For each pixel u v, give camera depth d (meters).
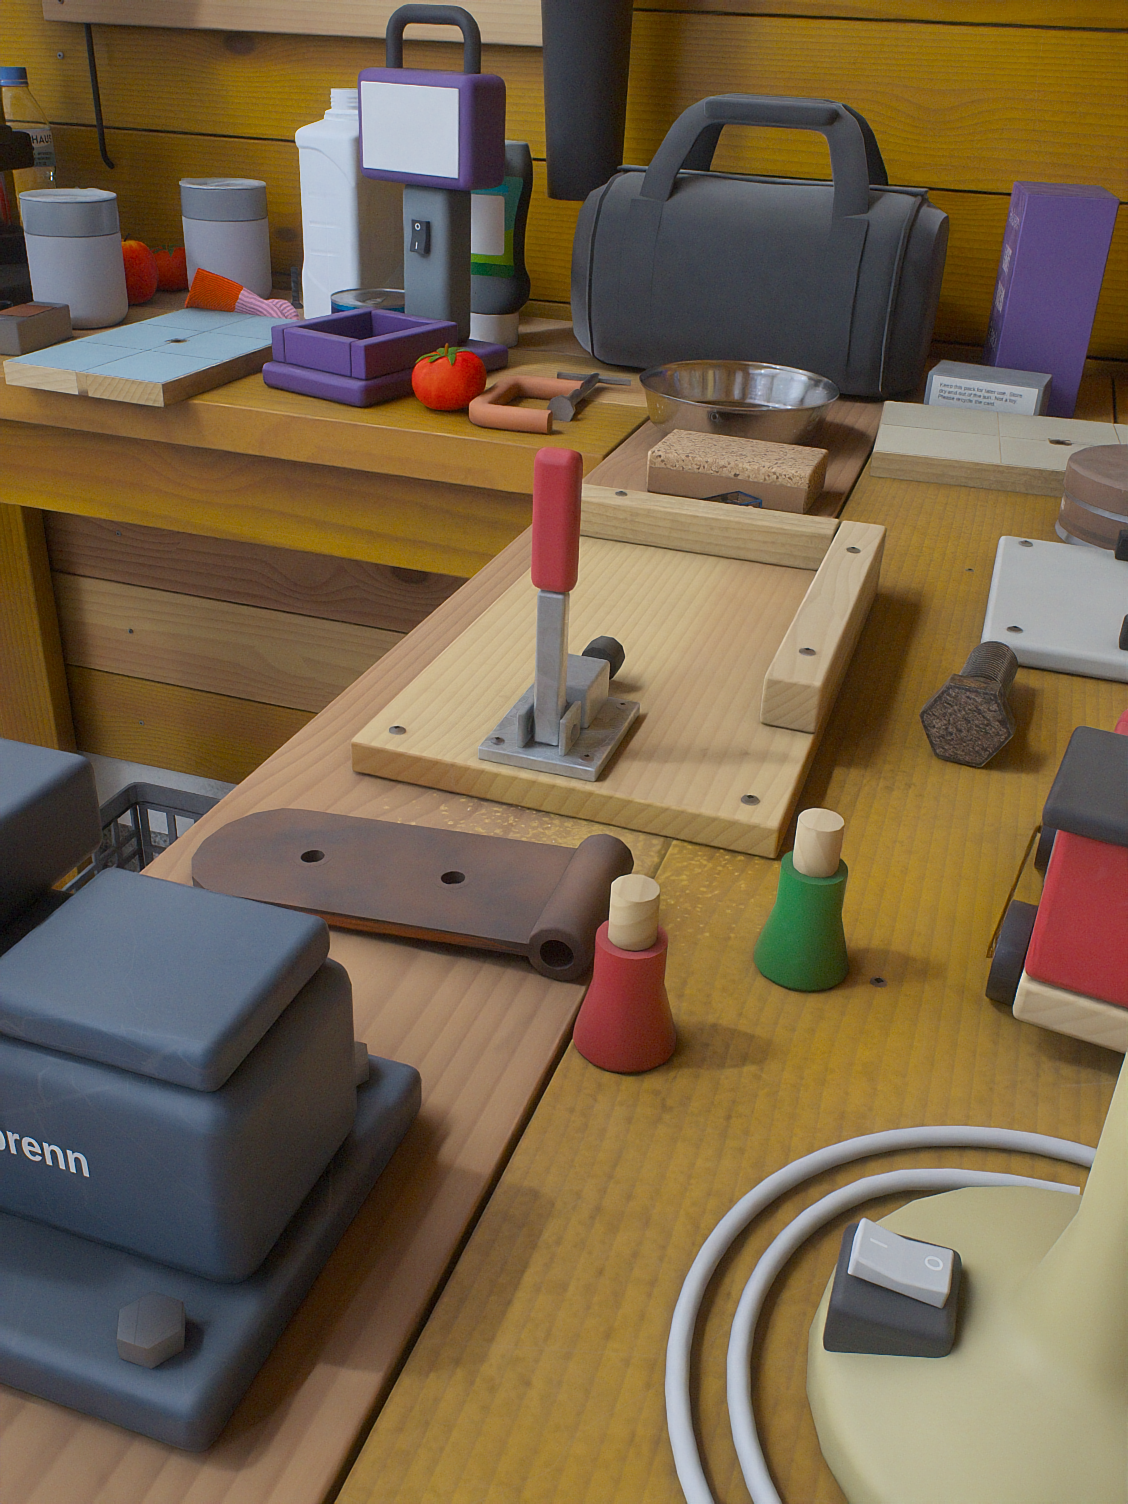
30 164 1.427
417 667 0.668
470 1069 0.418
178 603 1.758
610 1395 0.321
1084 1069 0.428
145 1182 0.308
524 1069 0.418
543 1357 0.329
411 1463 0.304
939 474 0.962
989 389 1.078
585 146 1.225
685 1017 0.442
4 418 1.153
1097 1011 0.414
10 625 1.800
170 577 1.744
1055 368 1.124
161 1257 0.319
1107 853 0.391
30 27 1.479
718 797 0.535
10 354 1.189
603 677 0.576
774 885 0.511
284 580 1.690
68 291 1.269
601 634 0.670
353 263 1.309
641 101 1.313
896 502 0.924
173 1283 0.322
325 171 1.280
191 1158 0.299
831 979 0.456
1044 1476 0.282
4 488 1.229
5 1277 0.322
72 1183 0.318
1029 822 0.559
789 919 0.451
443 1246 0.358
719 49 1.272
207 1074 0.292
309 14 1.355
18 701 1.855
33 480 1.215
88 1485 0.297
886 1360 0.310
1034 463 0.952
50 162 1.489
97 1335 0.309
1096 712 0.651
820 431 1.026
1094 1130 0.404
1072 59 1.186
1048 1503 0.279
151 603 1.773
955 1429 0.293
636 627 0.680
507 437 1.026
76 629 1.833
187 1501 0.295
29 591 1.763
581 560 0.759
